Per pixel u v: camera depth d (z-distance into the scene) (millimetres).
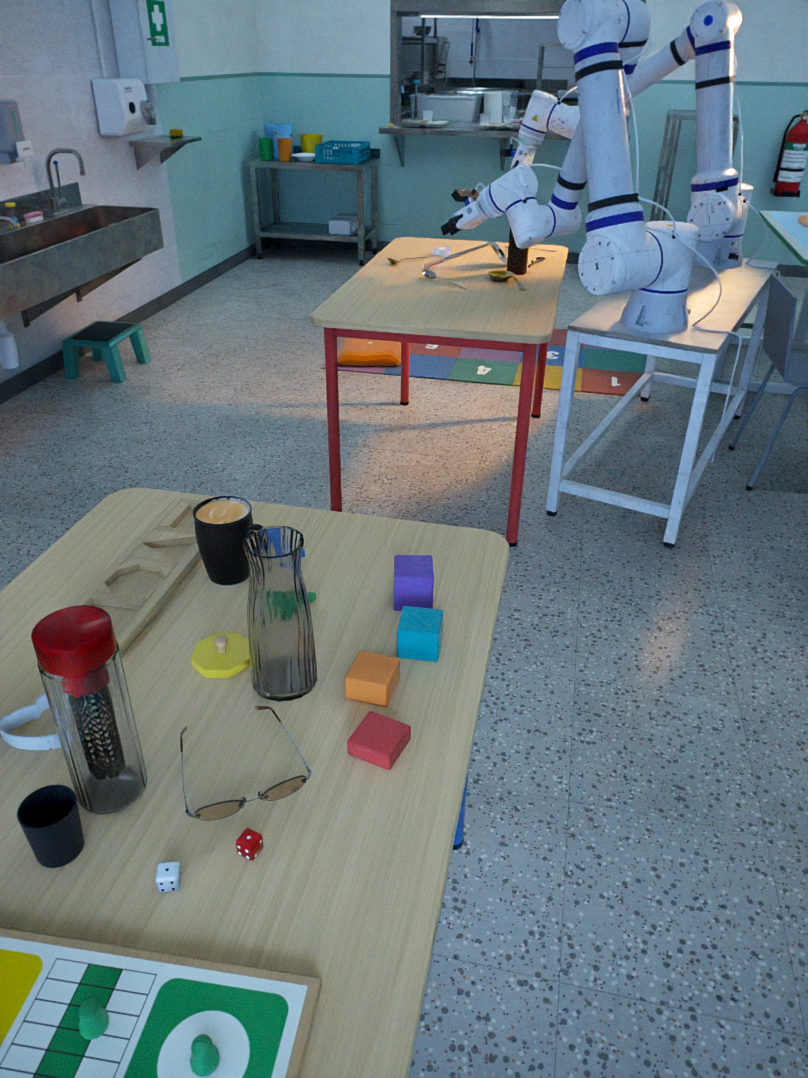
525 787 1743
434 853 777
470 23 10423
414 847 782
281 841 786
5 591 1139
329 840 788
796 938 1453
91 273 3371
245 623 1082
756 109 5268
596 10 2033
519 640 2176
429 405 3595
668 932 1460
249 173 5864
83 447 3184
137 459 3097
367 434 3320
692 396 3723
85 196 3986
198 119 5017
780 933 1461
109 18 4000
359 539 1269
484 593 1147
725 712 1948
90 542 1253
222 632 1065
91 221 3878
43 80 3584
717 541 2625
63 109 3742
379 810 820
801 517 2767
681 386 3832
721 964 1410
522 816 1677
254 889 741
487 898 1515
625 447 3238
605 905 1505
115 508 1346
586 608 2303
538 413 3476
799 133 5143
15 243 3377
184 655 1024
